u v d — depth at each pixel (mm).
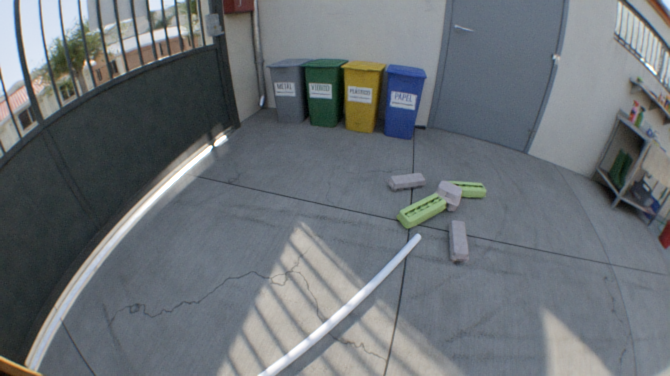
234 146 1813
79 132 692
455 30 1432
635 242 848
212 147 1816
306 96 2075
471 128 1955
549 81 1310
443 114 1977
